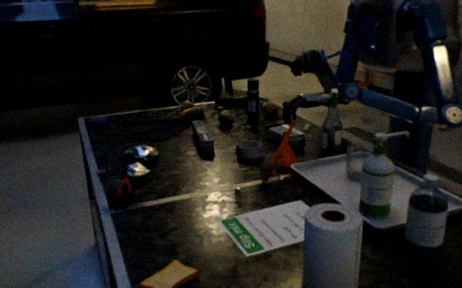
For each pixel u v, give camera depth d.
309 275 0.892
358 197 1.441
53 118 5.431
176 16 4.799
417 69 2.140
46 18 4.332
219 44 5.065
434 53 1.876
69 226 2.919
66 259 2.559
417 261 1.108
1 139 4.696
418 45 1.940
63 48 4.463
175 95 5.104
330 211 0.901
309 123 2.244
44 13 4.335
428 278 1.043
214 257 1.145
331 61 7.244
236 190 1.458
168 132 2.142
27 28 4.289
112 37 4.610
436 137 4.430
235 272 1.083
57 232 2.849
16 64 4.347
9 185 3.565
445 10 2.065
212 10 4.946
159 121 2.269
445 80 1.858
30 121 5.328
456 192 1.467
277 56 8.993
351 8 2.384
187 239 1.231
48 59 4.442
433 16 1.896
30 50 4.354
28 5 4.283
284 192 1.498
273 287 1.025
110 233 1.271
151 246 1.201
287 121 1.882
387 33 2.066
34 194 3.395
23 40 4.304
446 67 1.868
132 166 1.627
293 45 8.326
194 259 1.139
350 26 2.388
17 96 4.470
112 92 4.840
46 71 4.465
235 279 1.057
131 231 1.279
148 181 1.610
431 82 1.894
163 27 4.779
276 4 8.718
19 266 2.504
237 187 1.544
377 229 1.226
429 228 1.069
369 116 5.192
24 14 4.272
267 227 1.281
